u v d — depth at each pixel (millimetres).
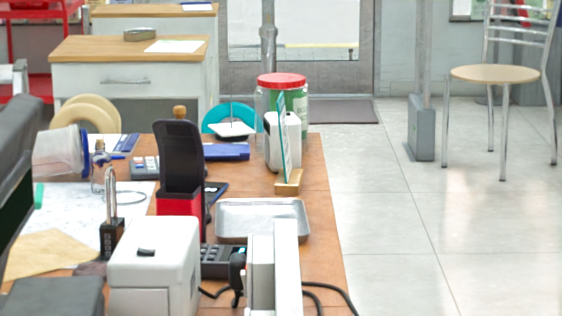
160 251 1477
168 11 4378
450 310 3931
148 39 3767
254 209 2033
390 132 6298
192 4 4546
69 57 3498
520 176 5469
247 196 2117
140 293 1442
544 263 4356
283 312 1303
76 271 1723
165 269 1433
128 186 2179
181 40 3736
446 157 5600
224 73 7141
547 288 4116
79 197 2114
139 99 3912
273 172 2267
